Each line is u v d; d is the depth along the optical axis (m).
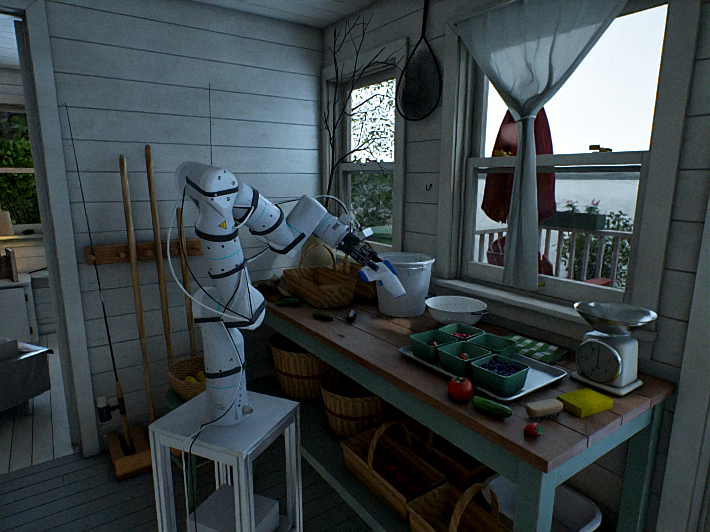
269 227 1.387
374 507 1.596
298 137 2.618
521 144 1.540
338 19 2.429
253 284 2.450
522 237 1.590
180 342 2.422
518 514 1.026
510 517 1.399
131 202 2.173
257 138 2.478
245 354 2.490
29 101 1.988
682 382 1.268
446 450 1.883
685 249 1.242
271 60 2.450
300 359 2.233
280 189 2.607
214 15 2.246
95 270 2.133
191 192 1.177
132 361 2.297
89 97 2.006
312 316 1.888
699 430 1.247
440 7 1.861
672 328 1.290
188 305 2.259
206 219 1.179
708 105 1.164
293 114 2.576
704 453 1.278
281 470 2.138
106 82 2.033
